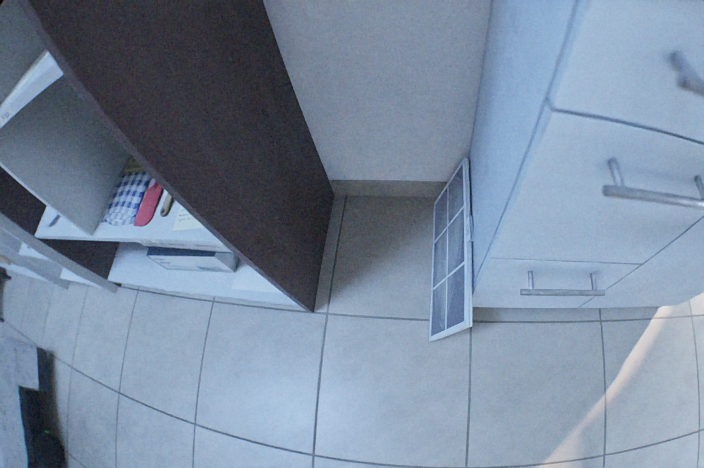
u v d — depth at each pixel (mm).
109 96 199
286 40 531
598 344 827
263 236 588
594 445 708
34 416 575
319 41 540
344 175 959
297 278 768
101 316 877
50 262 805
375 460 724
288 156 672
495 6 414
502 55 396
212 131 394
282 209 666
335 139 814
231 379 808
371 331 867
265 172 576
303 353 843
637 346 815
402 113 725
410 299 902
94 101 182
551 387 787
